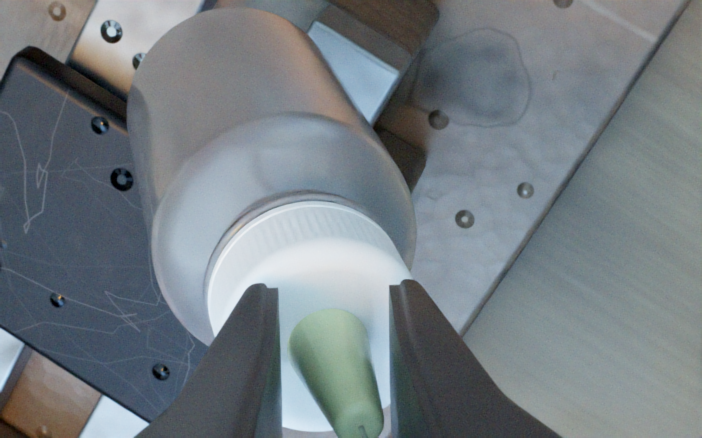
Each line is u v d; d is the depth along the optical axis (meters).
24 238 0.246
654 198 0.284
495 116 0.276
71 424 0.283
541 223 0.291
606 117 0.272
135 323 0.247
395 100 0.279
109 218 0.241
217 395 0.115
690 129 0.278
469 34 0.272
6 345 0.267
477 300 0.290
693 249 0.286
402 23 0.252
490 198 0.282
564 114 0.273
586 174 0.286
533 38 0.270
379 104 0.236
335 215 0.150
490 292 0.289
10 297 0.251
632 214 0.286
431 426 0.110
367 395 0.133
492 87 0.274
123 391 0.252
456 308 0.291
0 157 0.242
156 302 0.244
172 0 0.237
